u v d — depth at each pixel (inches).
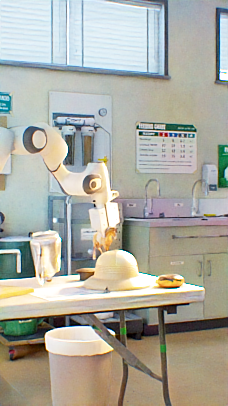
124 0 213.39
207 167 223.23
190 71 223.35
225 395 134.57
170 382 144.19
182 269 193.41
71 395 115.22
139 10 216.92
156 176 217.98
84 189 103.92
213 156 227.95
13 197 196.35
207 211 226.06
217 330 199.85
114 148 210.99
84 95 205.23
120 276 93.71
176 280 94.69
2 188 192.45
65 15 205.36
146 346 178.92
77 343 113.86
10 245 178.22
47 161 100.26
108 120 209.01
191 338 188.76
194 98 224.20
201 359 164.42
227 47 233.09
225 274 200.26
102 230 108.88
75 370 114.72
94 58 209.82
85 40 208.87
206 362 161.43
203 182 225.53
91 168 105.81
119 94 211.54
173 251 191.96
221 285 199.66
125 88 212.47
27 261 179.76
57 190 201.66
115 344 97.44
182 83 222.00
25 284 98.99
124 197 212.81
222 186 229.08
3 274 178.80
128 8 215.04
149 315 188.70
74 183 104.91
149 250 188.40
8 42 197.72
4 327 170.62
